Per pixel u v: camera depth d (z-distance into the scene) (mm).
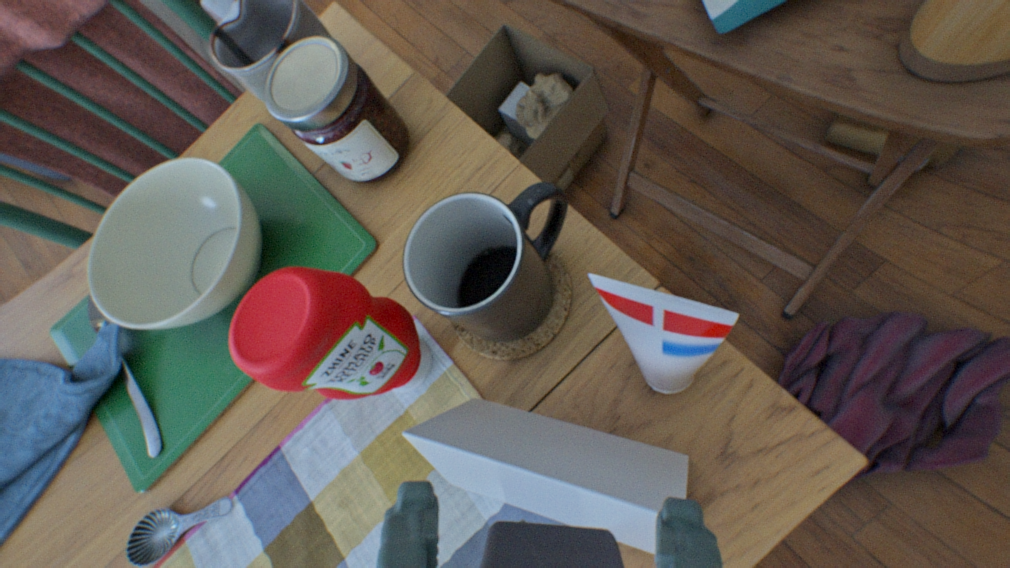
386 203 474
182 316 413
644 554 331
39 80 726
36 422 486
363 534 391
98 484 481
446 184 459
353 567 386
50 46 709
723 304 1064
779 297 1036
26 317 571
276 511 419
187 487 453
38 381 518
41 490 493
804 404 953
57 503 487
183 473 458
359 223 470
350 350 306
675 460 325
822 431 320
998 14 384
